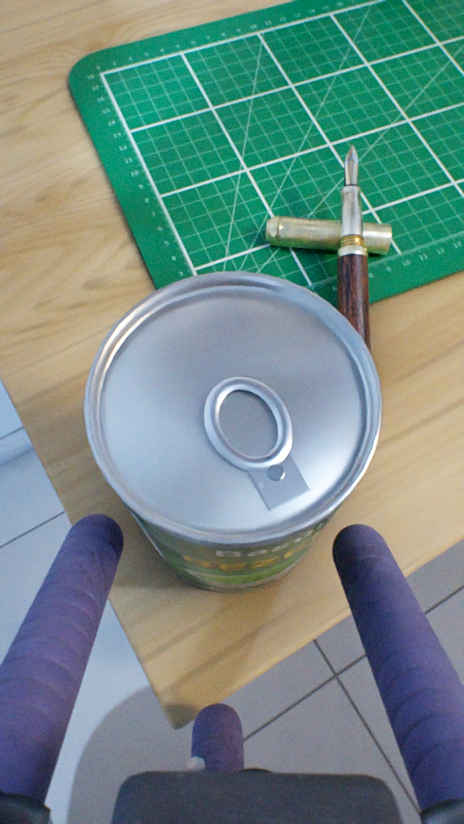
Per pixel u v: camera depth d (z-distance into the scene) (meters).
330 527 0.239
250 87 0.337
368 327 0.258
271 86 0.337
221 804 0.062
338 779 0.066
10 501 0.997
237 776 0.066
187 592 0.228
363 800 0.063
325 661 0.906
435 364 0.270
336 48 0.352
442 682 0.114
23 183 0.309
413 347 0.273
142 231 0.294
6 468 1.020
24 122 0.326
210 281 0.156
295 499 0.135
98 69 0.340
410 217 0.301
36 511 0.991
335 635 0.921
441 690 0.112
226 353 0.150
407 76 0.343
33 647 0.116
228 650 0.220
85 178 0.311
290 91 0.336
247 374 0.147
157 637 0.221
